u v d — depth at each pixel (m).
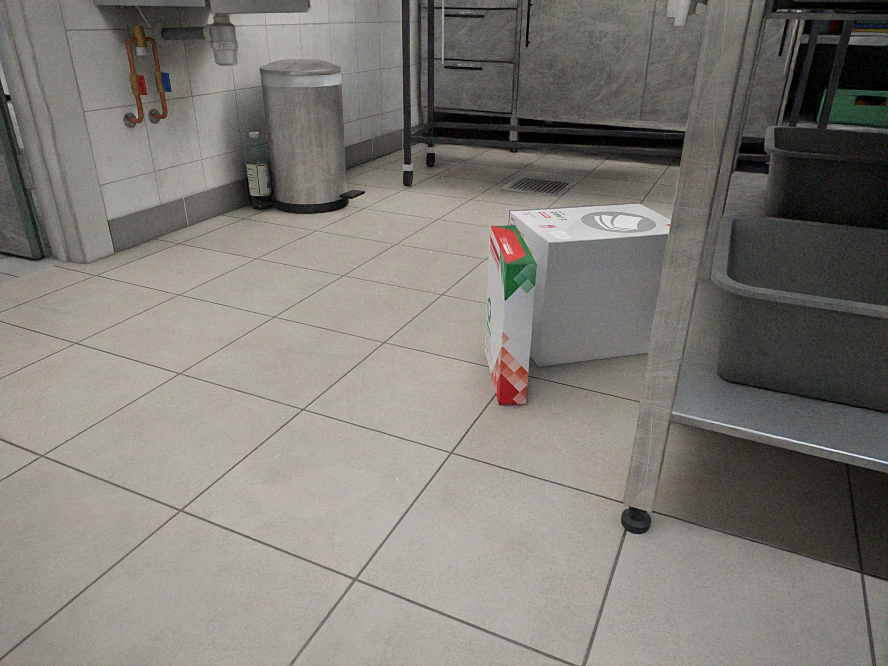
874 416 0.839
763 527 0.948
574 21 2.998
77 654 0.750
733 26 0.639
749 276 1.136
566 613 0.809
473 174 2.922
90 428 1.148
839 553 0.904
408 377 1.318
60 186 1.772
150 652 0.754
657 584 0.852
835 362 0.837
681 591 0.842
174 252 1.962
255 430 1.148
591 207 1.461
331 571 0.865
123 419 1.174
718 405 0.858
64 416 1.180
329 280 1.778
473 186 2.727
